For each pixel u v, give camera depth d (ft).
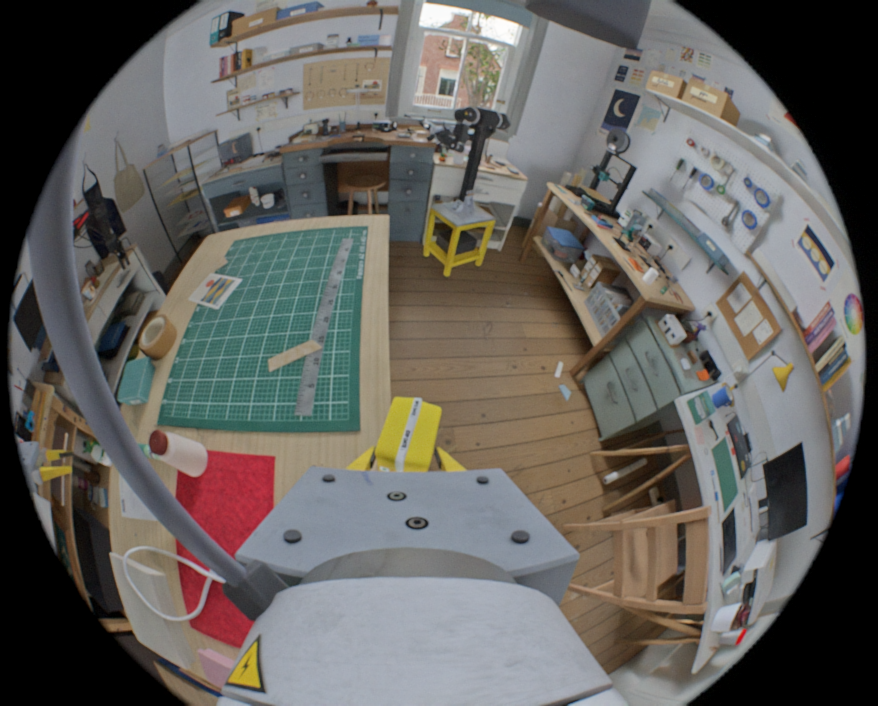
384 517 0.263
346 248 2.044
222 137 3.943
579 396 5.038
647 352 3.327
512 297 6.353
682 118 2.096
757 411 2.001
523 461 4.152
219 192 4.178
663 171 3.386
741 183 1.539
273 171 4.300
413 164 4.953
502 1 1.760
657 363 3.133
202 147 3.859
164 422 1.013
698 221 2.971
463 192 5.048
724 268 2.596
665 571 1.845
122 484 0.670
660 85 1.751
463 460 4.048
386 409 1.368
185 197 4.224
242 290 1.657
